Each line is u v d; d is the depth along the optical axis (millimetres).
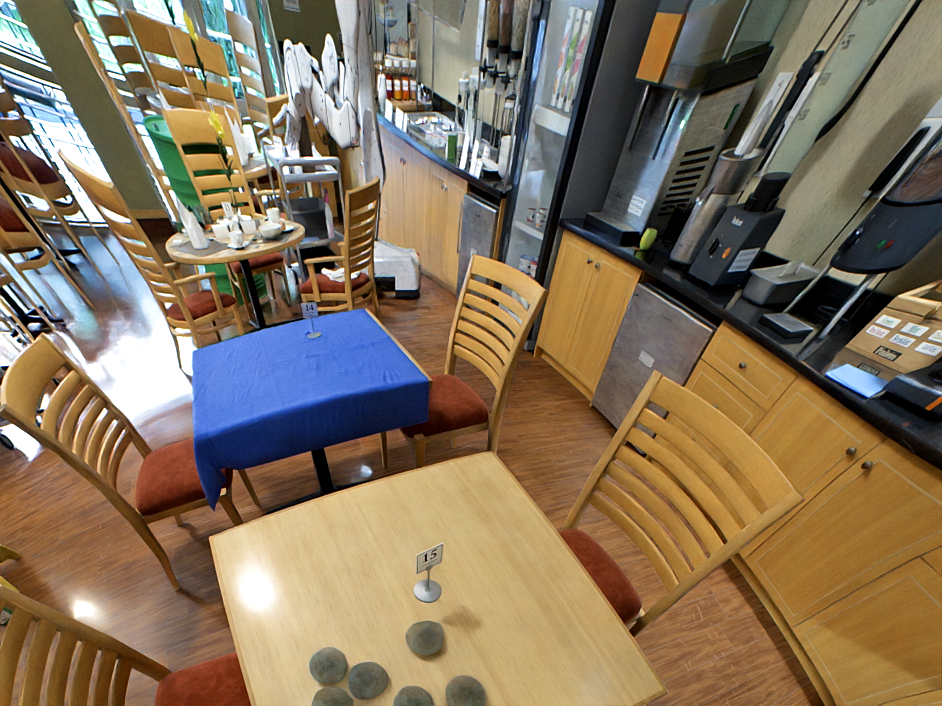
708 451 1536
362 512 817
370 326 1165
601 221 1428
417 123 2486
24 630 581
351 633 712
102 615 1535
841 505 1072
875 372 968
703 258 1162
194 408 971
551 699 680
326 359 1065
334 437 1093
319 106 1707
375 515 815
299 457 1878
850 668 1259
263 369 1049
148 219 3762
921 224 891
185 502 1219
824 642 1347
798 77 1040
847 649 1250
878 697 1169
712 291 1176
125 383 2287
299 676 680
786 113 1059
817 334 1069
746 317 1089
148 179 3590
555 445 1965
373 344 1103
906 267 1048
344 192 3984
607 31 1204
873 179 1075
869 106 1079
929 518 872
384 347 1097
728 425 669
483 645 712
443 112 2534
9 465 1983
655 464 1940
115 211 1394
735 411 1303
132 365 2401
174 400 2134
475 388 2149
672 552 927
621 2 1184
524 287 957
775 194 1028
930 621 940
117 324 2772
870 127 1077
